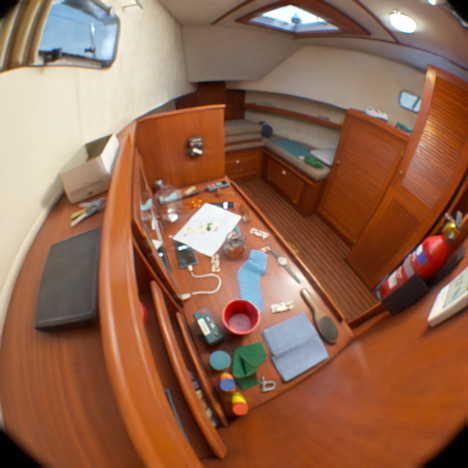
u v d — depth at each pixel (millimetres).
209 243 786
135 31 378
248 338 505
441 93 352
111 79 371
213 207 943
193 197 1027
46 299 102
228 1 473
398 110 1032
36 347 77
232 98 2469
